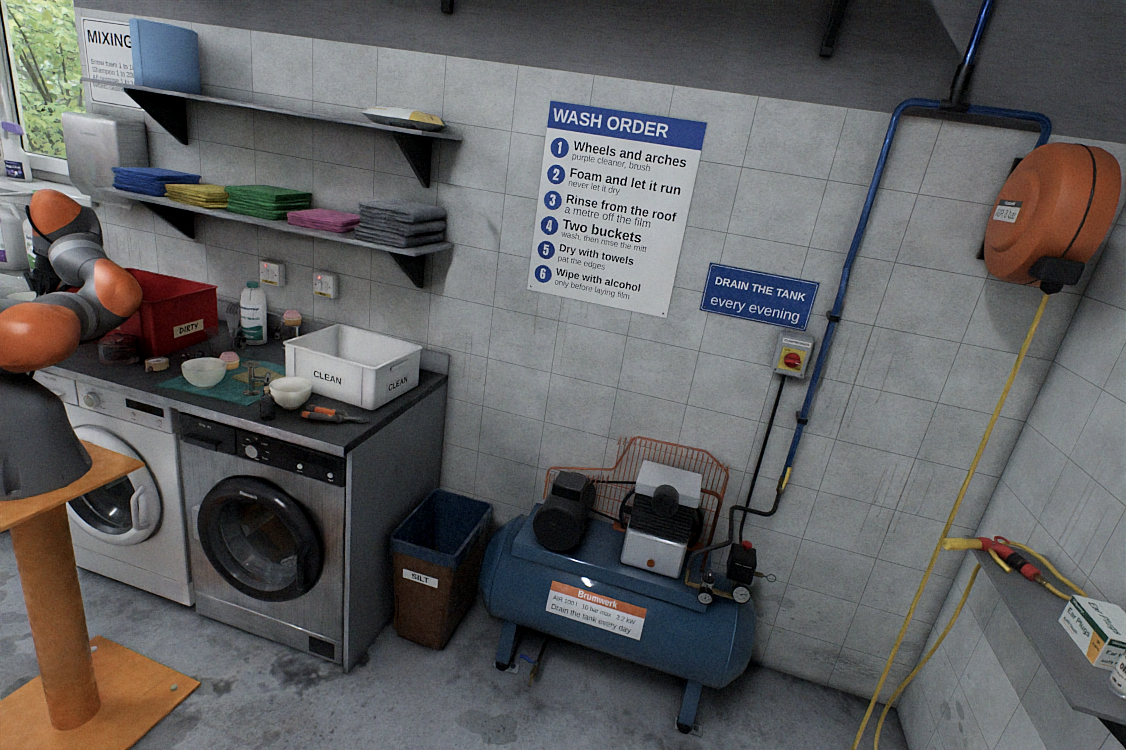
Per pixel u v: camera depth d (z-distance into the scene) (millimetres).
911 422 1881
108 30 2184
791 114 1710
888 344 1829
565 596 1937
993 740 1607
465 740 1833
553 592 1945
